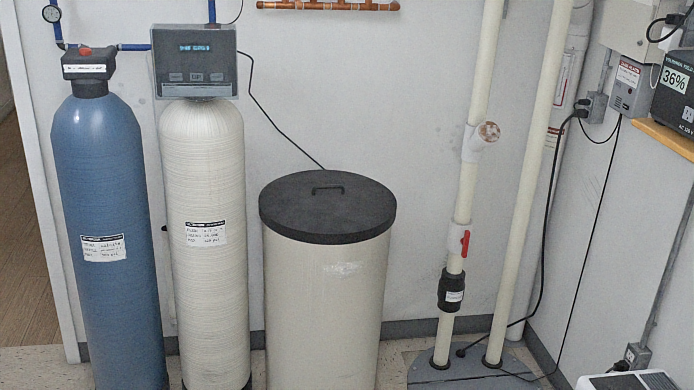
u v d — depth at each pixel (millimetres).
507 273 2387
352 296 2016
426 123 2295
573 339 2360
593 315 2220
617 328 2079
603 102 2086
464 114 2305
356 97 2202
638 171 1943
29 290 2919
